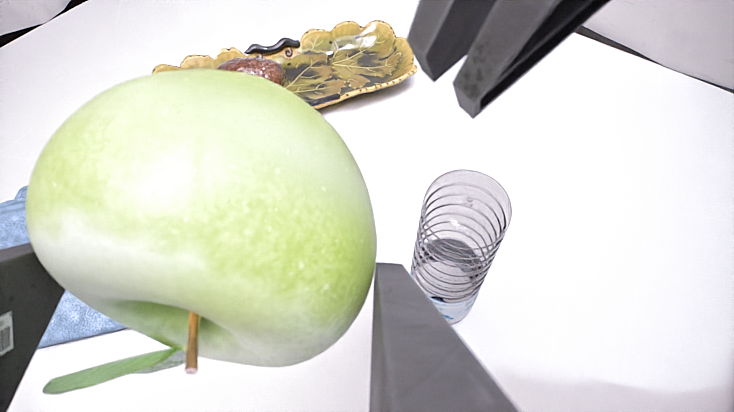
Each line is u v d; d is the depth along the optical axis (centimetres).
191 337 10.4
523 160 55.3
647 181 54.0
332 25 70.1
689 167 55.5
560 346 42.2
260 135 9.3
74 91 60.2
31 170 52.3
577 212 51.1
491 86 8.9
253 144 9.1
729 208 52.0
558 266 47.0
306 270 9.3
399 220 49.8
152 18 70.1
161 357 11.3
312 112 11.3
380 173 53.5
